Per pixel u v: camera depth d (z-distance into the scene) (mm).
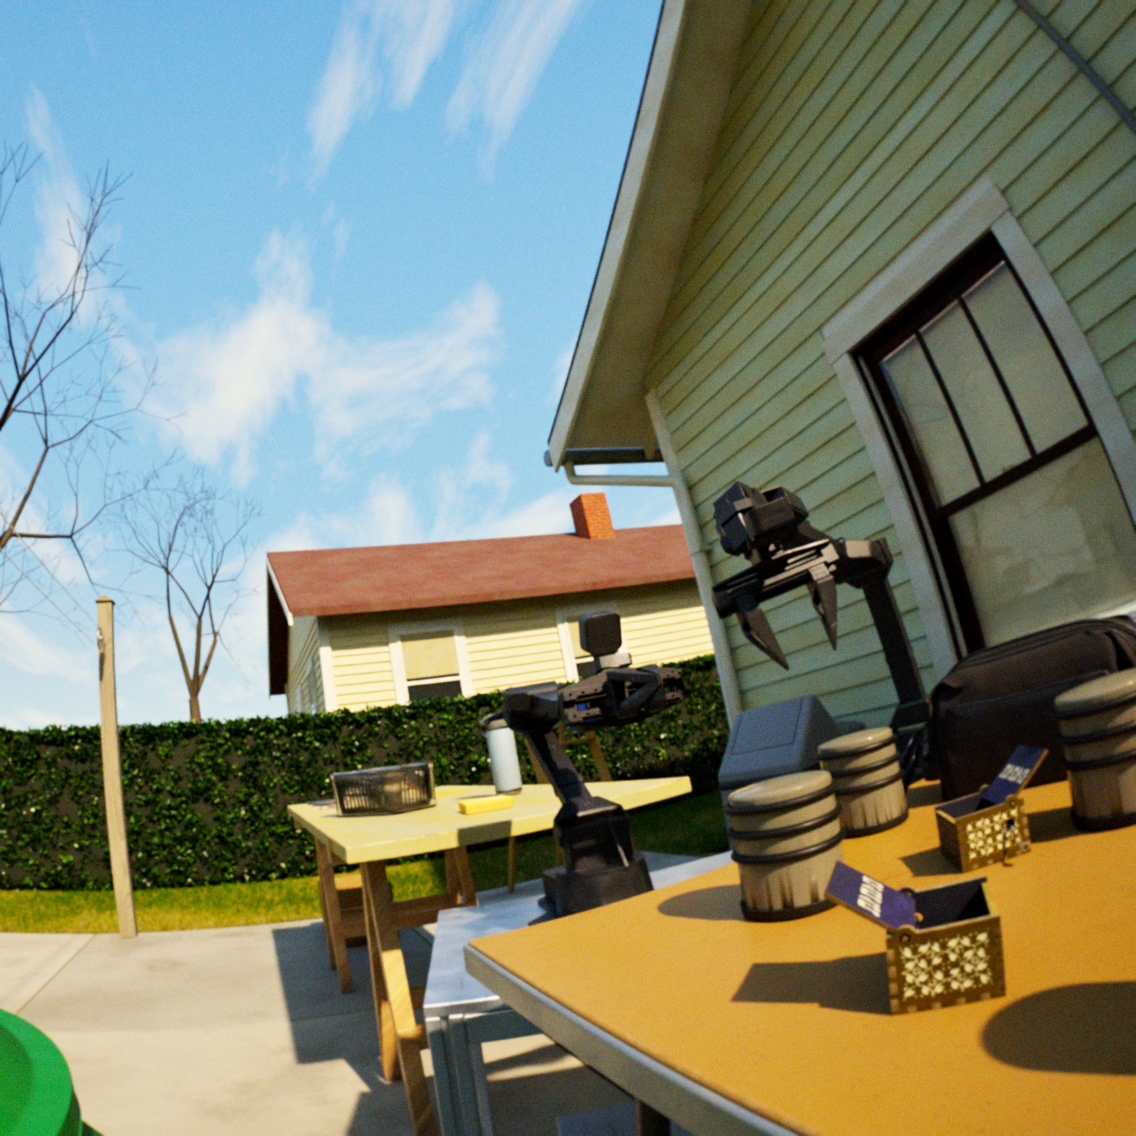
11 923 3282
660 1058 235
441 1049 569
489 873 4257
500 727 1942
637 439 4409
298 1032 1814
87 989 2240
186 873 4935
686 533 3685
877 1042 182
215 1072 1503
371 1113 1236
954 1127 113
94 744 5214
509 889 3649
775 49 2571
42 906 3924
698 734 6273
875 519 2399
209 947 2996
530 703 1064
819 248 2575
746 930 372
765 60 2654
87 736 5216
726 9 2656
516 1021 576
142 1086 1386
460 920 943
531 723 1116
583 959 401
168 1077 1456
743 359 3156
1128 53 1074
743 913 400
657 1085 227
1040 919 213
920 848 407
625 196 3232
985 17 1526
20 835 4747
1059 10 1248
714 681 6540
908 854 405
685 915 446
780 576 687
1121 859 220
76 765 5102
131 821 4982
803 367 2756
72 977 2394
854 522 2516
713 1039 237
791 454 2876
